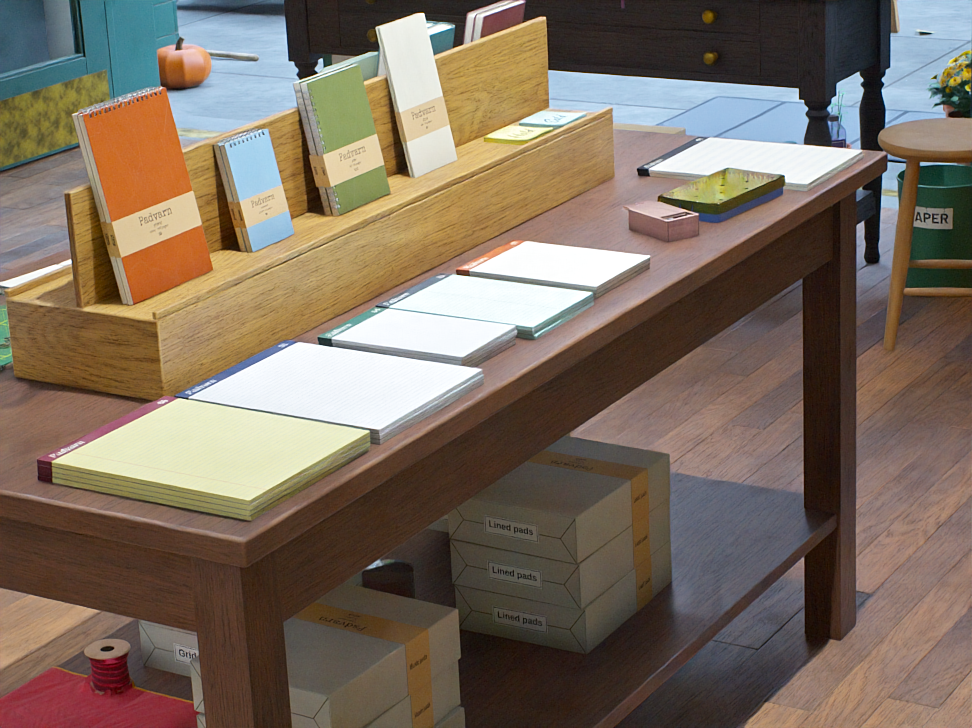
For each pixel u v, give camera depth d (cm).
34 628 408.6
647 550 350.1
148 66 785.2
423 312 295.8
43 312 278.7
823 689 372.4
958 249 557.5
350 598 308.0
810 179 350.2
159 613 251.0
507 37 350.1
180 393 270.8
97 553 253.1
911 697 368.3
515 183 335.7
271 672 247.4
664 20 561.0
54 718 325.9
